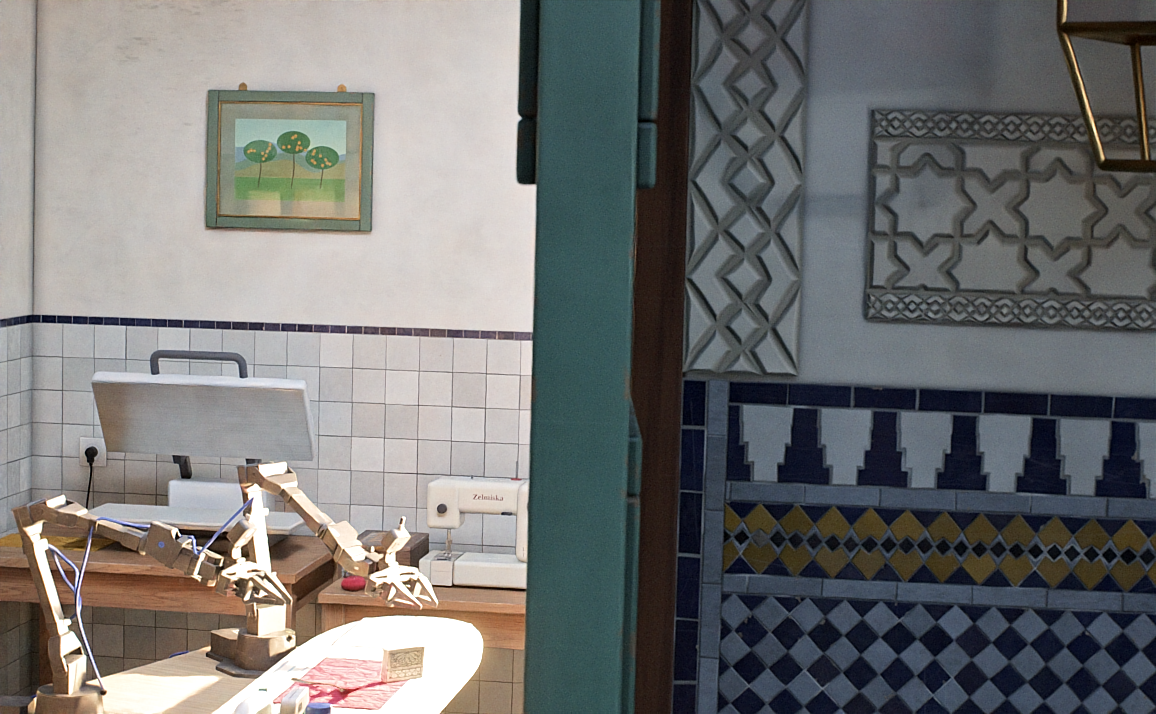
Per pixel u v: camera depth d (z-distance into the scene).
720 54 1.722
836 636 1.746
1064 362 1.706
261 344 6.654
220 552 6.299
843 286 1.726
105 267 6.710
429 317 6.575
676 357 1.746
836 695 1.750
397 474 6.625
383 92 6.542
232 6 6.588
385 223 6.572
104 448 6.745
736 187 1.728
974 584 1.727
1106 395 1.700
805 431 1.737
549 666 1.141
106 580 6.176
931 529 1.728
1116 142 1.684
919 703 1.741
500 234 6.525
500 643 6.086
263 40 6.582
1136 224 1.687
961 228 1.706
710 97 1.726
